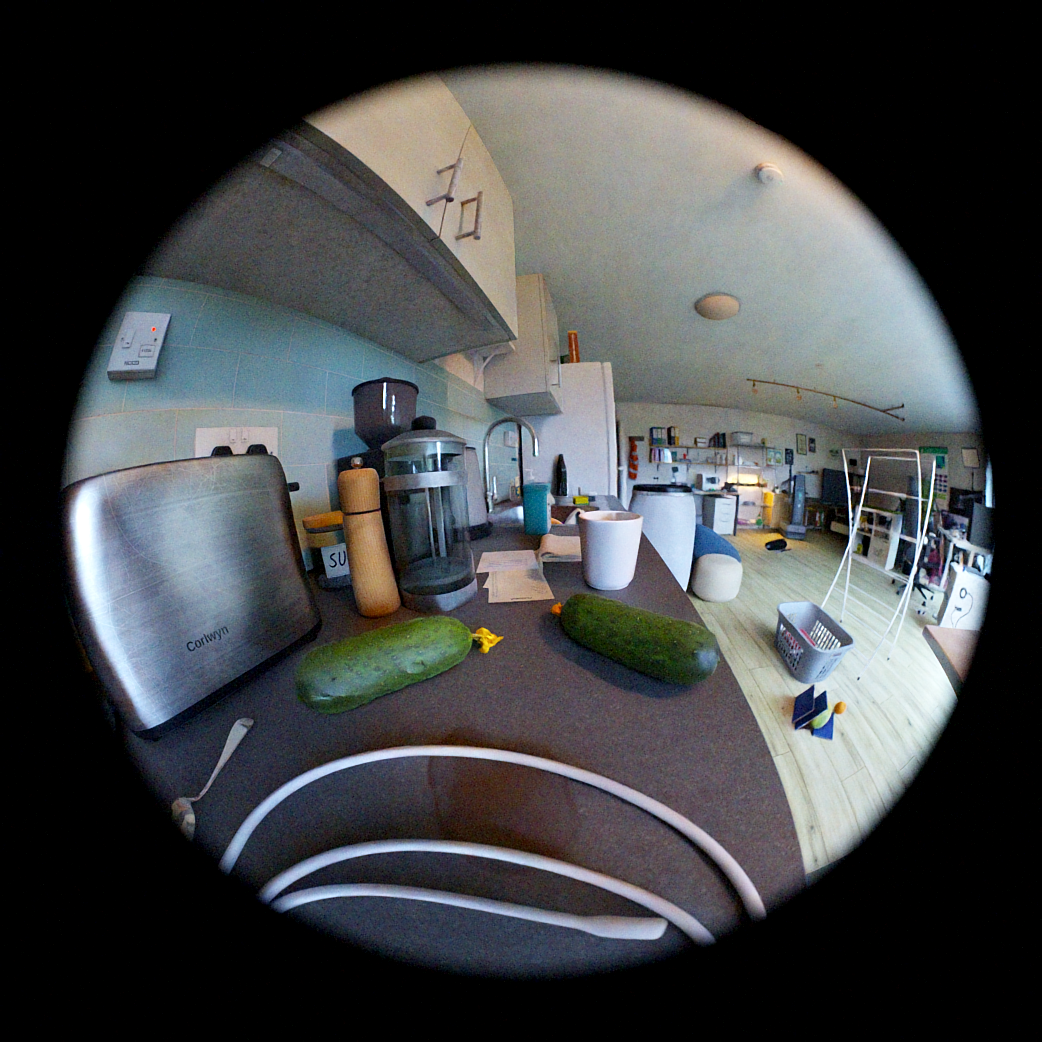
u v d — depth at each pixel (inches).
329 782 2.53
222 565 4.11
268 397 10.36
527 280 37.43
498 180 12.31
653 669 5.55
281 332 9.56
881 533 49.31
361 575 9.39
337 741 3.71
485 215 12.03
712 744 3.44
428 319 17.15
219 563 4.01
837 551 83.47
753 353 63.68
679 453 165.01
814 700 19.02
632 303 54.20
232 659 3.77
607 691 5.97
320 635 7.96
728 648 46.56
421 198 5.48
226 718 2.52
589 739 4.48
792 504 117.26
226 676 3.35
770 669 35.01
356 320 14.41
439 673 6.90
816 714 16.26
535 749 4.33
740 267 26.08
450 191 5.43
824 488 122.05
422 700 5.71
